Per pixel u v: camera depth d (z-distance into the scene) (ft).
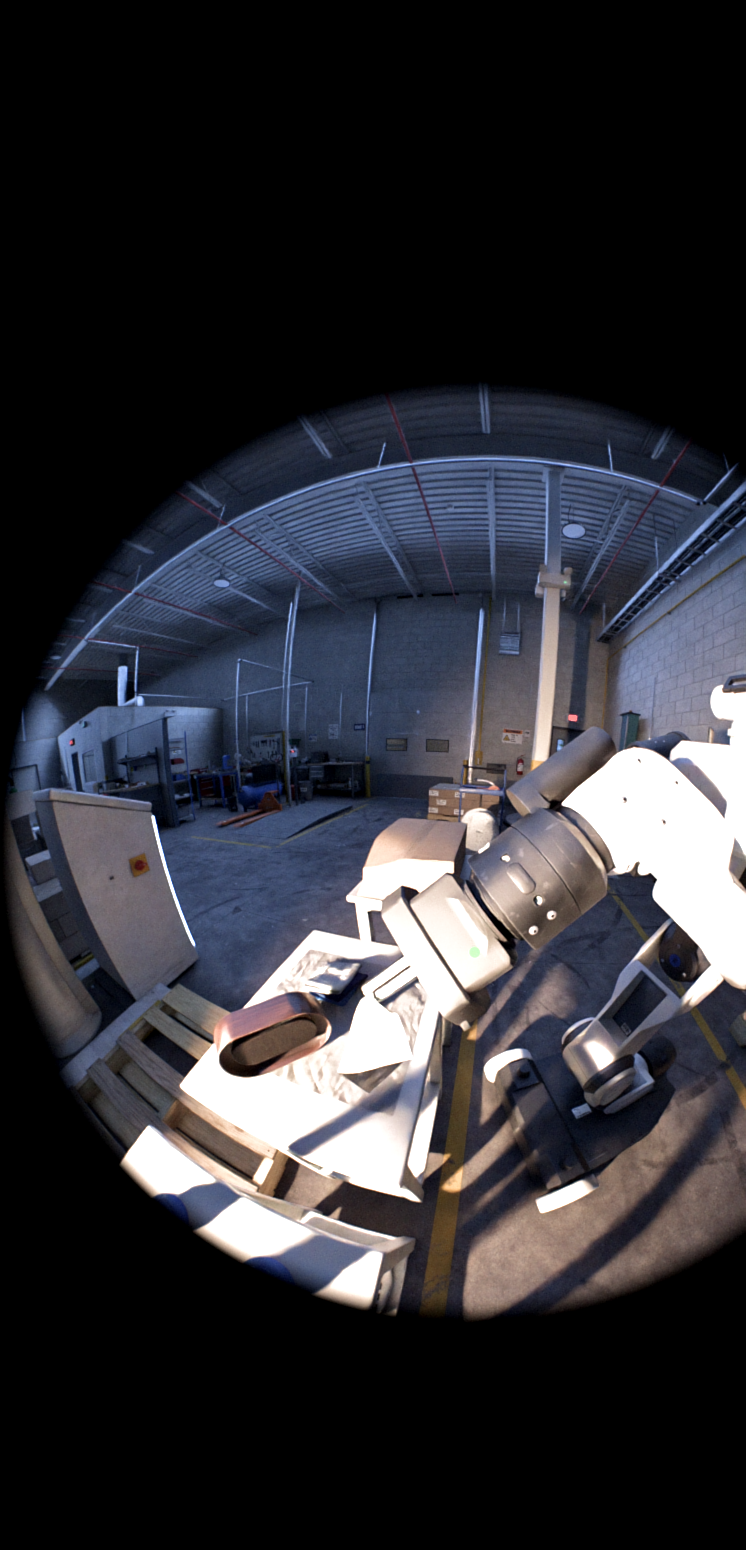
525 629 17.845
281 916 6.128
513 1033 3.884
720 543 4.684
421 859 2.592
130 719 11.675
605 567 11.522
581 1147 1.838
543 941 0.597
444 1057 3.415
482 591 16.932
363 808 18.350
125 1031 1.871
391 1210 1.417
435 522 9.255
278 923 5.845
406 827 3.543
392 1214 1.378
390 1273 0.656
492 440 3.979
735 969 0.538
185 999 2.837
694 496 3.745
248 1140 1.505
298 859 9.526
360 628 18.556
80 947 2.450
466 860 3.945
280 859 9.360
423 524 9.378
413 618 18.106
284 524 7.351
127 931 2.502
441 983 0.589
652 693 12.335
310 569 12.126
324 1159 0.657
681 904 0.547
